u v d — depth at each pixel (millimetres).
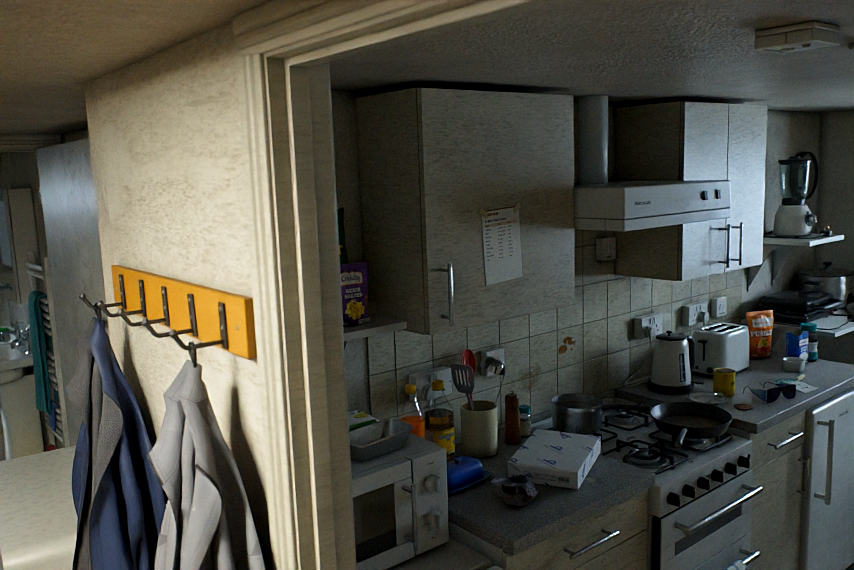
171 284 1400
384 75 1786
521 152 2124
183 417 1221
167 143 1375
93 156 1759
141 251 1569
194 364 1190
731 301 3533
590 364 2896
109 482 1604
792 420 2780
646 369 3140
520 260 2162
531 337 2665
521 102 2105
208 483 1176
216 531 1179
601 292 2896
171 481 1182
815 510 2931
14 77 1593
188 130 1290
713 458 2401
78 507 1709
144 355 1641
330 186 1126
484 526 1894
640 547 2213
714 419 2618
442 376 2361
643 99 2736
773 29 1319
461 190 1994
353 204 2139
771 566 2787
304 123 1075
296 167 1074
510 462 2166
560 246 2270
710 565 2429
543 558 1931
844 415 3022
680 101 2632
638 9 1123
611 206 2187
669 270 2747
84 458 1632
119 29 1131
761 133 2974
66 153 3011
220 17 1072
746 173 2929
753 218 2998
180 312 1380
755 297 3688
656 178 2742
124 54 1355
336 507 1191
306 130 1078
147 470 1625
